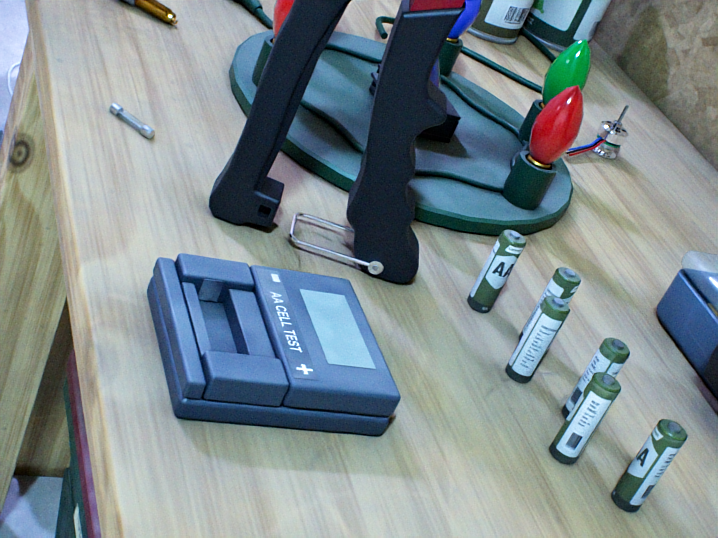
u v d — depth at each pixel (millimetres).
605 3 1125
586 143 963
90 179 636
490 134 868
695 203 944
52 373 1404
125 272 579
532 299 712
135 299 564
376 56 911
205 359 506
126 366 522
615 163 950
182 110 743
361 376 536
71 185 625
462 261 718
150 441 489
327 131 768
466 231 748
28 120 1092
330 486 508
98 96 716
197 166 692
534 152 766
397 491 522
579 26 1126
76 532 1155
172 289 543
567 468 584
